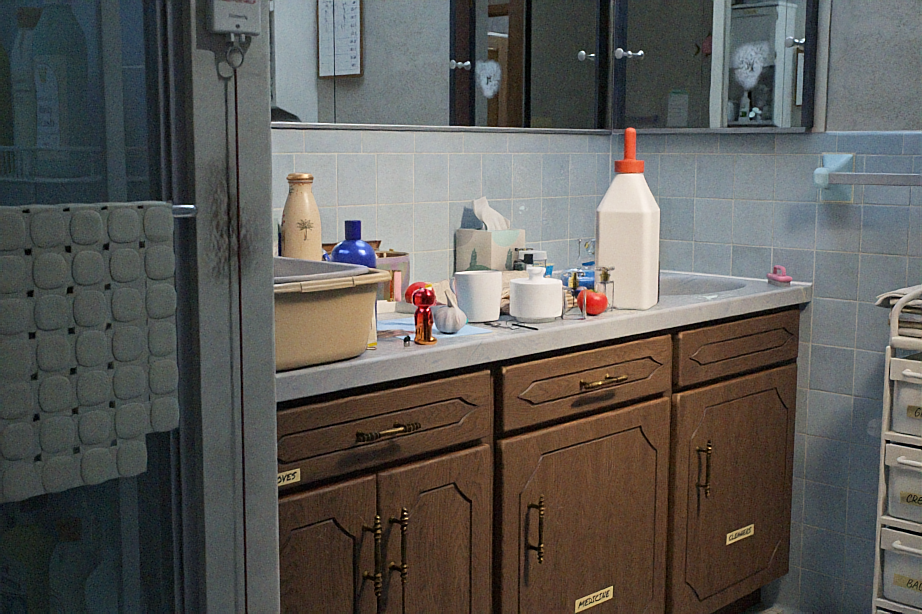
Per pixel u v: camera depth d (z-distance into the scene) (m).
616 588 2.271
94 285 1.223
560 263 2.967
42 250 1.178
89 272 1.215
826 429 2.719
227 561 1.445
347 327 1.694
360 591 1.777
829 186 2.583
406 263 2.349
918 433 2.287
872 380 2.629
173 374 1.301
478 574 1.971
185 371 1.392
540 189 2.882
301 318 1.625
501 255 2.618
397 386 1.806
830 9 2.613
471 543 1.951
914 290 2.352
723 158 2.839
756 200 2.789
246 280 1.424
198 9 1.338
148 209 1.259
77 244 1.204
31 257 1.170
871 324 2.618
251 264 1.427
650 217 2.244
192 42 1.337
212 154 1.371
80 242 1.205
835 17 2.612
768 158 2.755
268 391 1.464
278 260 1.892
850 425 2.677
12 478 1.177
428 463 1.858
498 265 2.614
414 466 1.837
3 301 1.153
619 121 3.021
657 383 2.304
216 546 1.430
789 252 2.741
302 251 2.194
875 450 2.640
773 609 2.839
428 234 2.618
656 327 2.265
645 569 2.338
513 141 2.793
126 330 1.253
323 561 1.717
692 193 2.909
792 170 2.715
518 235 2.652
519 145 2.810
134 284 1.256
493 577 2.032
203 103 1.355
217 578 1.436
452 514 1.910
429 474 1.861
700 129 2.840
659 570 2.376
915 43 2.494
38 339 1.184
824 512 2.743
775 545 2.725
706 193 2.882
